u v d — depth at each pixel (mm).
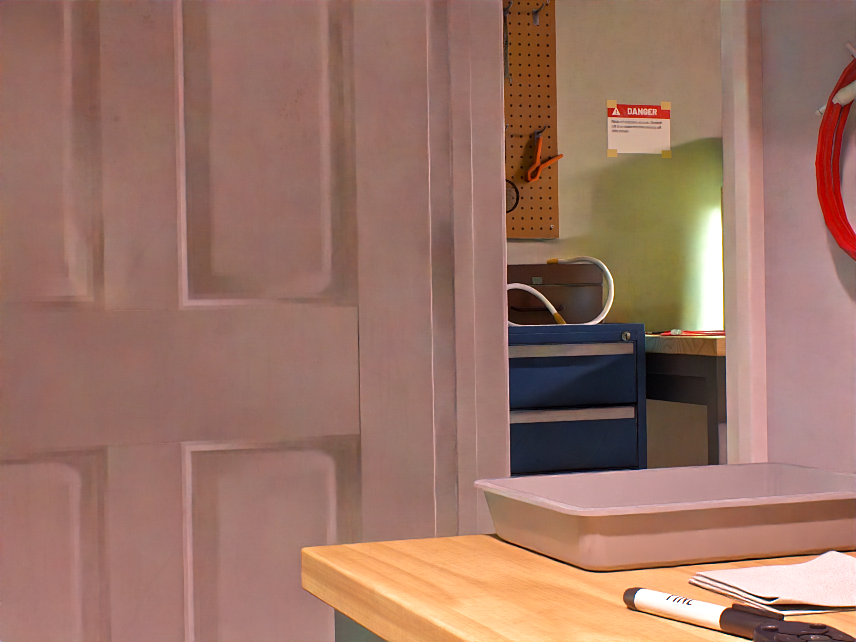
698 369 3335
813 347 1312
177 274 2061
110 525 2034
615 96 3887
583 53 3855
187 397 2065
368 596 993
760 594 891
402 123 2158
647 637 821
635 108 3905
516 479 1186
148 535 2050
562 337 3326
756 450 1379
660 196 3932
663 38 3933
